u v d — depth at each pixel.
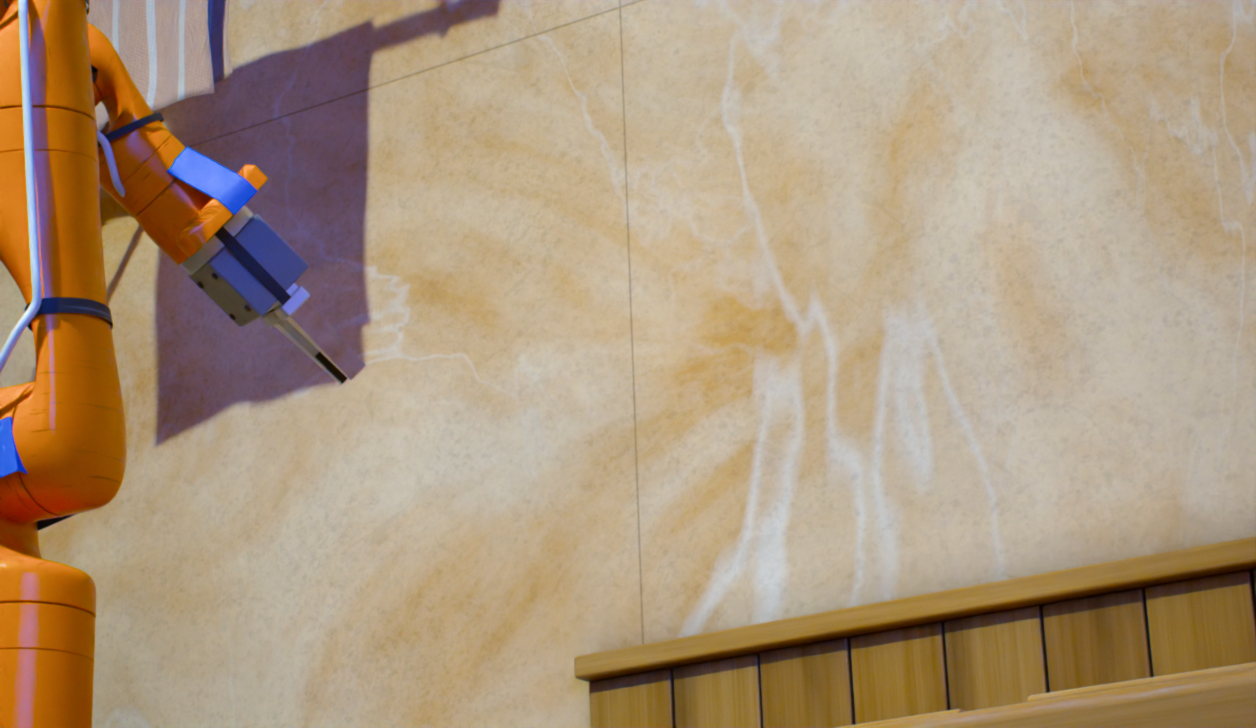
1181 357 2.373
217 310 3.034
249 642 2.889
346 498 2.863
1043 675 2.360
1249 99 2.398
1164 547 2.340
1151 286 2.406
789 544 2.548
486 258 2.836
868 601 2.486
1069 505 2.398
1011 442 2.445
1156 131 2.440
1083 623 2.352
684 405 2.652
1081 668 2.343
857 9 2.652
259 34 3.102
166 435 3.031
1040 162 2.498
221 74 2.707
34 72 1.880
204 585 2.945
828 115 2.640
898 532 2.486
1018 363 2.460
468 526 2.764
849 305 2.574
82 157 1.889
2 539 1.852
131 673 2.972
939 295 2.523
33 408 1.828
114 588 3.018
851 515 2.518
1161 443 2.364
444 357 2.835
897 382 2.525
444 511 2.786
